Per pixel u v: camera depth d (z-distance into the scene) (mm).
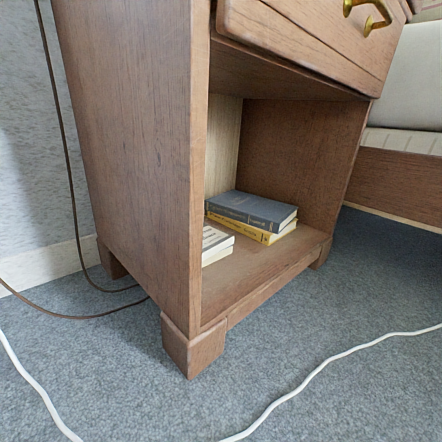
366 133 631
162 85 216
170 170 244
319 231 666
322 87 376
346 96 459
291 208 652
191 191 229
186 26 175
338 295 572
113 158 355
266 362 398
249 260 503
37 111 425
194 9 169
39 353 381
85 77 354
